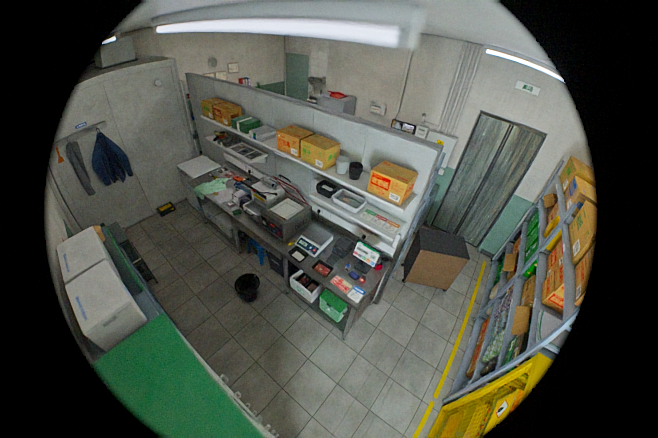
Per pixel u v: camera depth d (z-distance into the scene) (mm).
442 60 2944
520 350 1501
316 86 6842
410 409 2158
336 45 3767
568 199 1981
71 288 997
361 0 405
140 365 862
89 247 1210
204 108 3034
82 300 964
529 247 2510
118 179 3267
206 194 3232
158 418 721
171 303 2866
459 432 1573
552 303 1545
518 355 1475
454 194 5149
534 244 2404
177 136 3833
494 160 6820
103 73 2611
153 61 3055
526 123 2661
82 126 2654
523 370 1280
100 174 2983
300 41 6414
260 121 2834
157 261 3335
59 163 2567
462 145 3313
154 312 1194
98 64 3070
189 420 742
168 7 536
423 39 2954
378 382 2359
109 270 1115
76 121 2556
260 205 2991
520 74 2449
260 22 588
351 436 1971
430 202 3739
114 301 992
